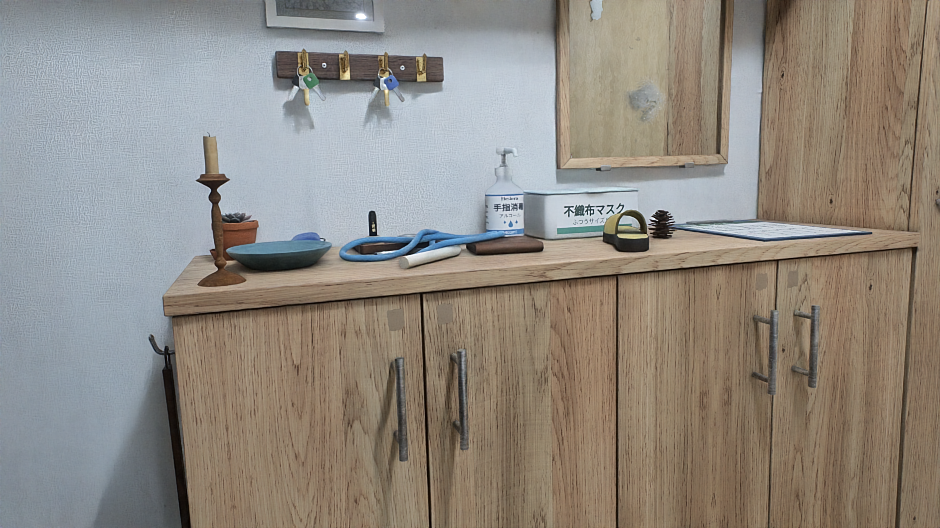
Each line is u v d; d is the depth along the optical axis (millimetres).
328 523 840
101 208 1051
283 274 862
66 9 1002
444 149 1234
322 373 812
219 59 1082
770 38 1428
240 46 1090
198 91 1077
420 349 853
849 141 1259
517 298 893
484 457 906
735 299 1025
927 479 1234
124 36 1032
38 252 1029
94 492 1102
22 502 1067
